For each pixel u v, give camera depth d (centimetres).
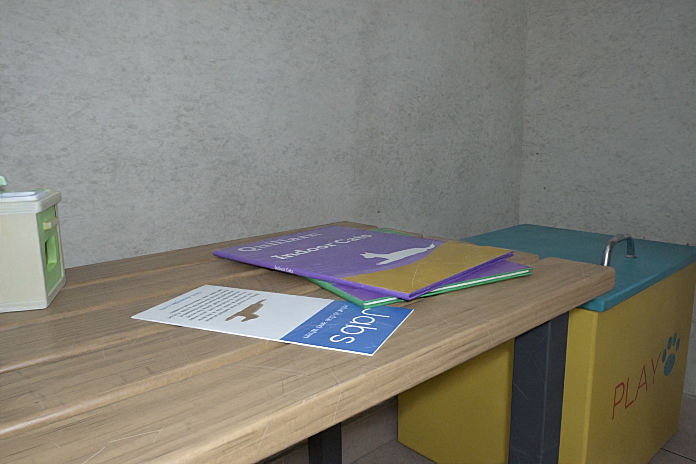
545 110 120.3
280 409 30.3
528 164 125.2
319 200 88.0
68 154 62.4
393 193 99.2
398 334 40.8
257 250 63.0
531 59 121.0
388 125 96.1
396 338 40.0
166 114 69.4
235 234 78.5
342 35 86.6
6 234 45.8
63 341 40.3
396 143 98.0
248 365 35.9
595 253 94.8
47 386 33.3
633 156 108.1
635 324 81.0
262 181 80.3
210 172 74.6
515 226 120.5
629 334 79.9
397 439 107.4
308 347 38.6
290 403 30.9
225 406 30.7
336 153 89.0
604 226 114.4
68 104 61.6
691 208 101.7
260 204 80.6
